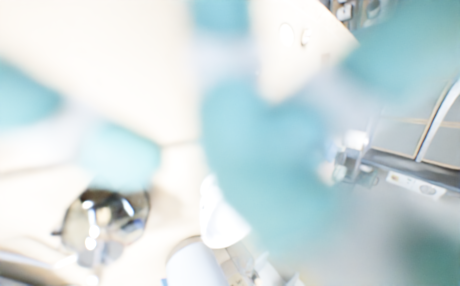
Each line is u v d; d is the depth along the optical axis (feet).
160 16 0.338
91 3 0.253
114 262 0.280
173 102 0.427
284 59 0.736
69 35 0.250
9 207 0.291
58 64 0.254
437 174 3.280
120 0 0.280
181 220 0.640
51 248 0.362
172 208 0.594
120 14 0.290
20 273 0.336
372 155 4.825
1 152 0.236
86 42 0.271
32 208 0.317
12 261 0.320
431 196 3.051
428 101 3.640
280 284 4.354
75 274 0.420
